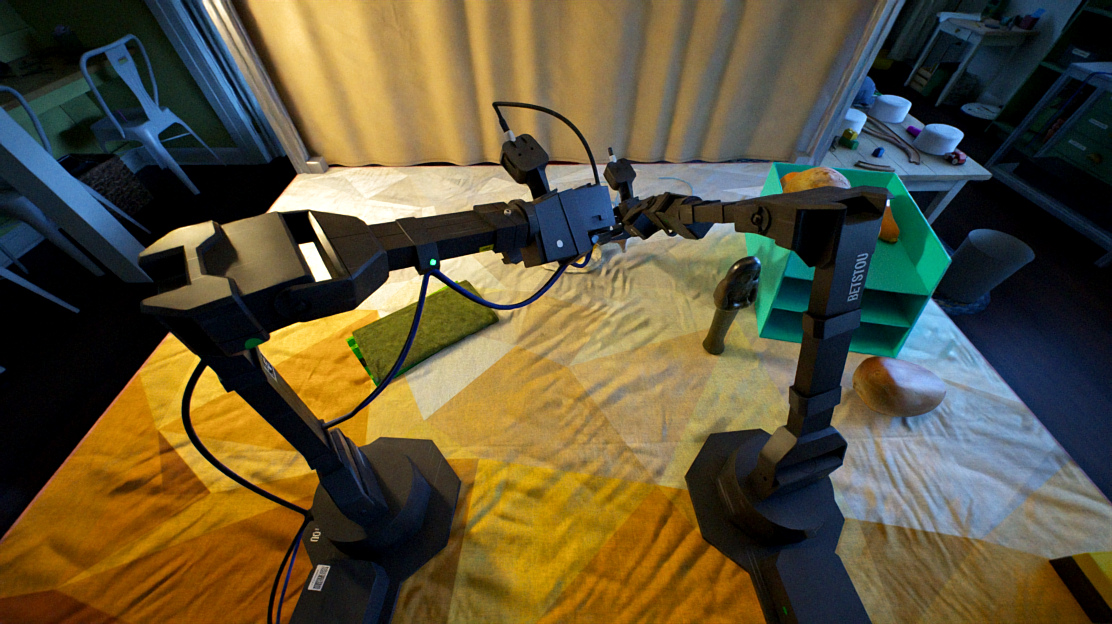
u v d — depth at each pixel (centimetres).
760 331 77.1
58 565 52.5
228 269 24.9
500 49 100.2
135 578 51.5
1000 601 49.9
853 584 51.1
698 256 93.6
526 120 113.5
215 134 286.8
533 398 68.8
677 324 79.8
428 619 48.7
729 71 104.9
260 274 24.7
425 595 50.3
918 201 269.1
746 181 115.6
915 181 193.3
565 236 39.9
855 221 34.1
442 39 97.2
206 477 60.0
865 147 203.3
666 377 71.6
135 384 70.6
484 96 108.5
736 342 76.8
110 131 241.5
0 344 189.2
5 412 165.8
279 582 51.2
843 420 66.1
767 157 123.4
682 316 81.2
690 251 94.8
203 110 274.3
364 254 28.1
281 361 73.9
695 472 59.5
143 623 48.5
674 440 63.8
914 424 65.6
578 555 53.2
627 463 61.4
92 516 56.4
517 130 116.3
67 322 198.3
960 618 48.8
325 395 69.2
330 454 39.9
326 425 41.0
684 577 51.6
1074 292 212.2
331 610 44.9
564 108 111.9
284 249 26.5
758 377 71.6
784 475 46.3
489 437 64.1
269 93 101.6
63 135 253.6
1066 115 310.1
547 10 94.5
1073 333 193.8
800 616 44.6
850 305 37.6
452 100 107.6
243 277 24.5
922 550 53.6
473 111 111.2
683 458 61.9
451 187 113.4
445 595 50.3
